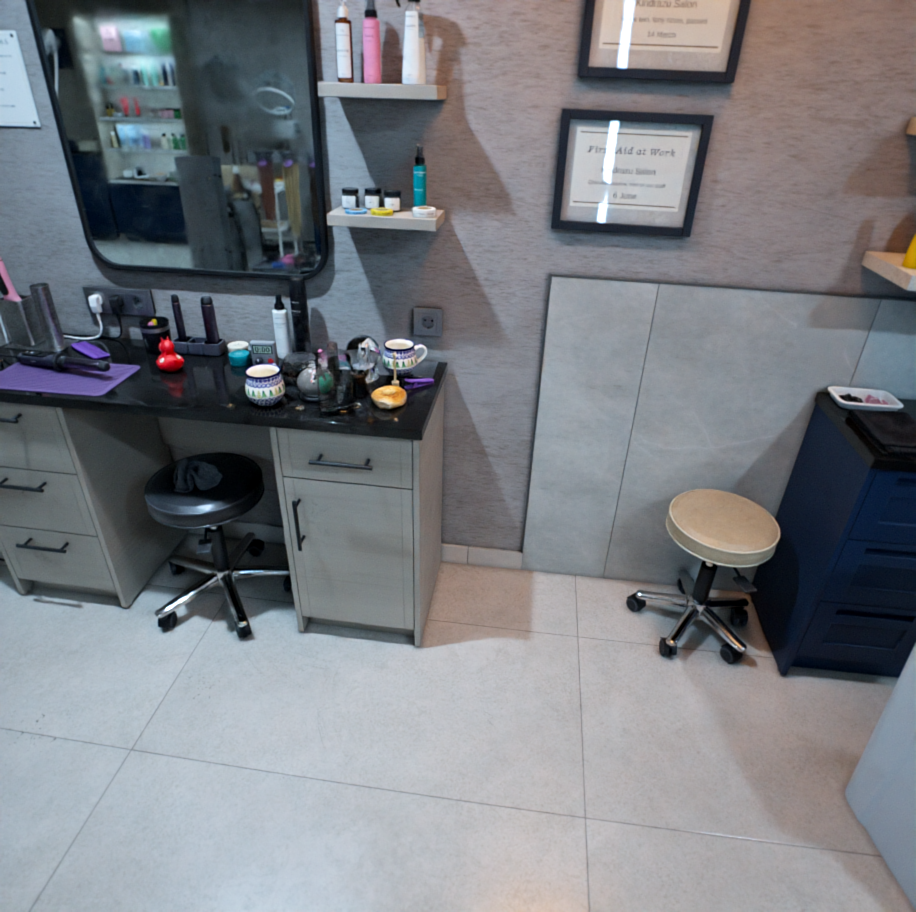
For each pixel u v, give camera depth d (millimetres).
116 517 1967
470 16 1487
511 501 2174
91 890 1341
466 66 1540
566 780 1601
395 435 1564
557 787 1584
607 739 1707
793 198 1590
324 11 1520
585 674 1899
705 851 1453
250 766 1607
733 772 1629
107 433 1888
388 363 1791
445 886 1375
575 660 1946
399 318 1894
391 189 1669
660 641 1976
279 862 1407
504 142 1615
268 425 1599
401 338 1925
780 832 1494
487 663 1927
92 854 1405
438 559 2251
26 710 1723
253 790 1552
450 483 2169
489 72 1541
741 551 1722
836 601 1732
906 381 1776
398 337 1925
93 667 1860
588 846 1458
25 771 1569
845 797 1573
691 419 1922
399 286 1844
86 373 1777
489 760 1644
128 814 1487
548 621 2087
